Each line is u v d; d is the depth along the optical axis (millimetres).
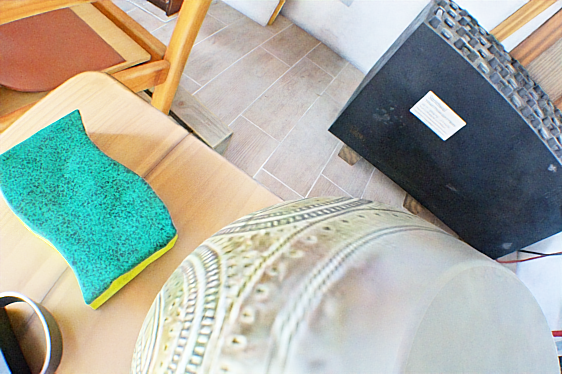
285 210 109
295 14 1643
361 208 110
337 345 62
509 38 1271
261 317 72
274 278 80
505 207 1215
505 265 1675
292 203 117
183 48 500
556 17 1051
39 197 137
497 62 1017
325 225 96
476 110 986
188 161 218
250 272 83
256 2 1461
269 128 1276
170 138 218
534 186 1081
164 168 208
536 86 1261
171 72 535
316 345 63
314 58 1619
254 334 69
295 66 1518
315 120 1416
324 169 1320
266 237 94
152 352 77
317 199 120
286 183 1205
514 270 1705
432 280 69
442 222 1539
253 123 1251
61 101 186
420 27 865
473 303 71
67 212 143
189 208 205
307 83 1502
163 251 179
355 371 57
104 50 466
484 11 1234
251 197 230
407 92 1052
